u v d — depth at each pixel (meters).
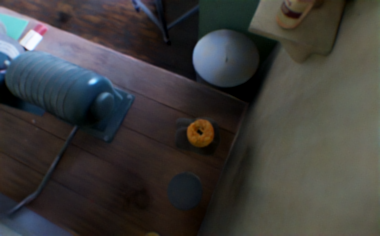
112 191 0.657
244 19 1.289
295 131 0.469
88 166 0.684
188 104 0.723
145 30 1.896
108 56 0.798
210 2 1.278
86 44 0.821
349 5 0.467
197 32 1.855
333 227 0.243
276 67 1.029
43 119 0.742
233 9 1.252
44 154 0.705
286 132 0.522
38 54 0.521
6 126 0.743
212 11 1.342
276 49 1.283
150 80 0.759
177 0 1.970
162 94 0.740
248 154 0.836
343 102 0.330
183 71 1.754
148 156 0.681
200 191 0.538
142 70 0.772
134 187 0.656
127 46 1.859
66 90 0.463
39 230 0.577
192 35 1.850
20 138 0.727
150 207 0.637
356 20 0.403
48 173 0.628
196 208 0.628
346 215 0.232
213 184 0.644
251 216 0.517
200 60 1.185
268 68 1.280
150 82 0.756
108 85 0.541
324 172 0.303
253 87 1.539
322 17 0.479
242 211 0.605
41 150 0.710
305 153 0.382
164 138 0.695
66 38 0.835
